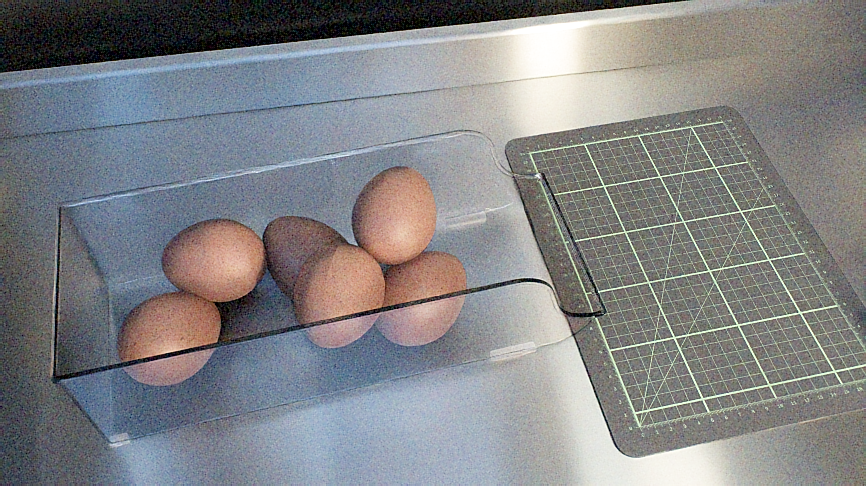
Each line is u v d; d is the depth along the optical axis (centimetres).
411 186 54.8
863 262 62.9
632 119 72.6
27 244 64.0
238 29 74.1
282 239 56.3
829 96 74.4
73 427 54.5
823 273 61.9
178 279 55.3
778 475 52.4
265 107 73.1
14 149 70.3
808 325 59.0
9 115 69.1
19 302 60.6
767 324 59.1
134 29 72.3
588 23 71.7
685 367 56.9
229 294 55.3
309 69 70.5
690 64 77.1
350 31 76.4
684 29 74.0
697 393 55.7
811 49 78.5
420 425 54.6
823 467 52.8
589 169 68.5
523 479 52.3
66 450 53.5
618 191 67.0
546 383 56.5
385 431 54.3
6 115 69.0
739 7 73.1
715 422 54.4
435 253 56.8
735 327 58.9
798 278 61.6
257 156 69.8
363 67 71.3
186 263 54.4
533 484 52.1
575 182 67.6
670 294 60.7
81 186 67.7
